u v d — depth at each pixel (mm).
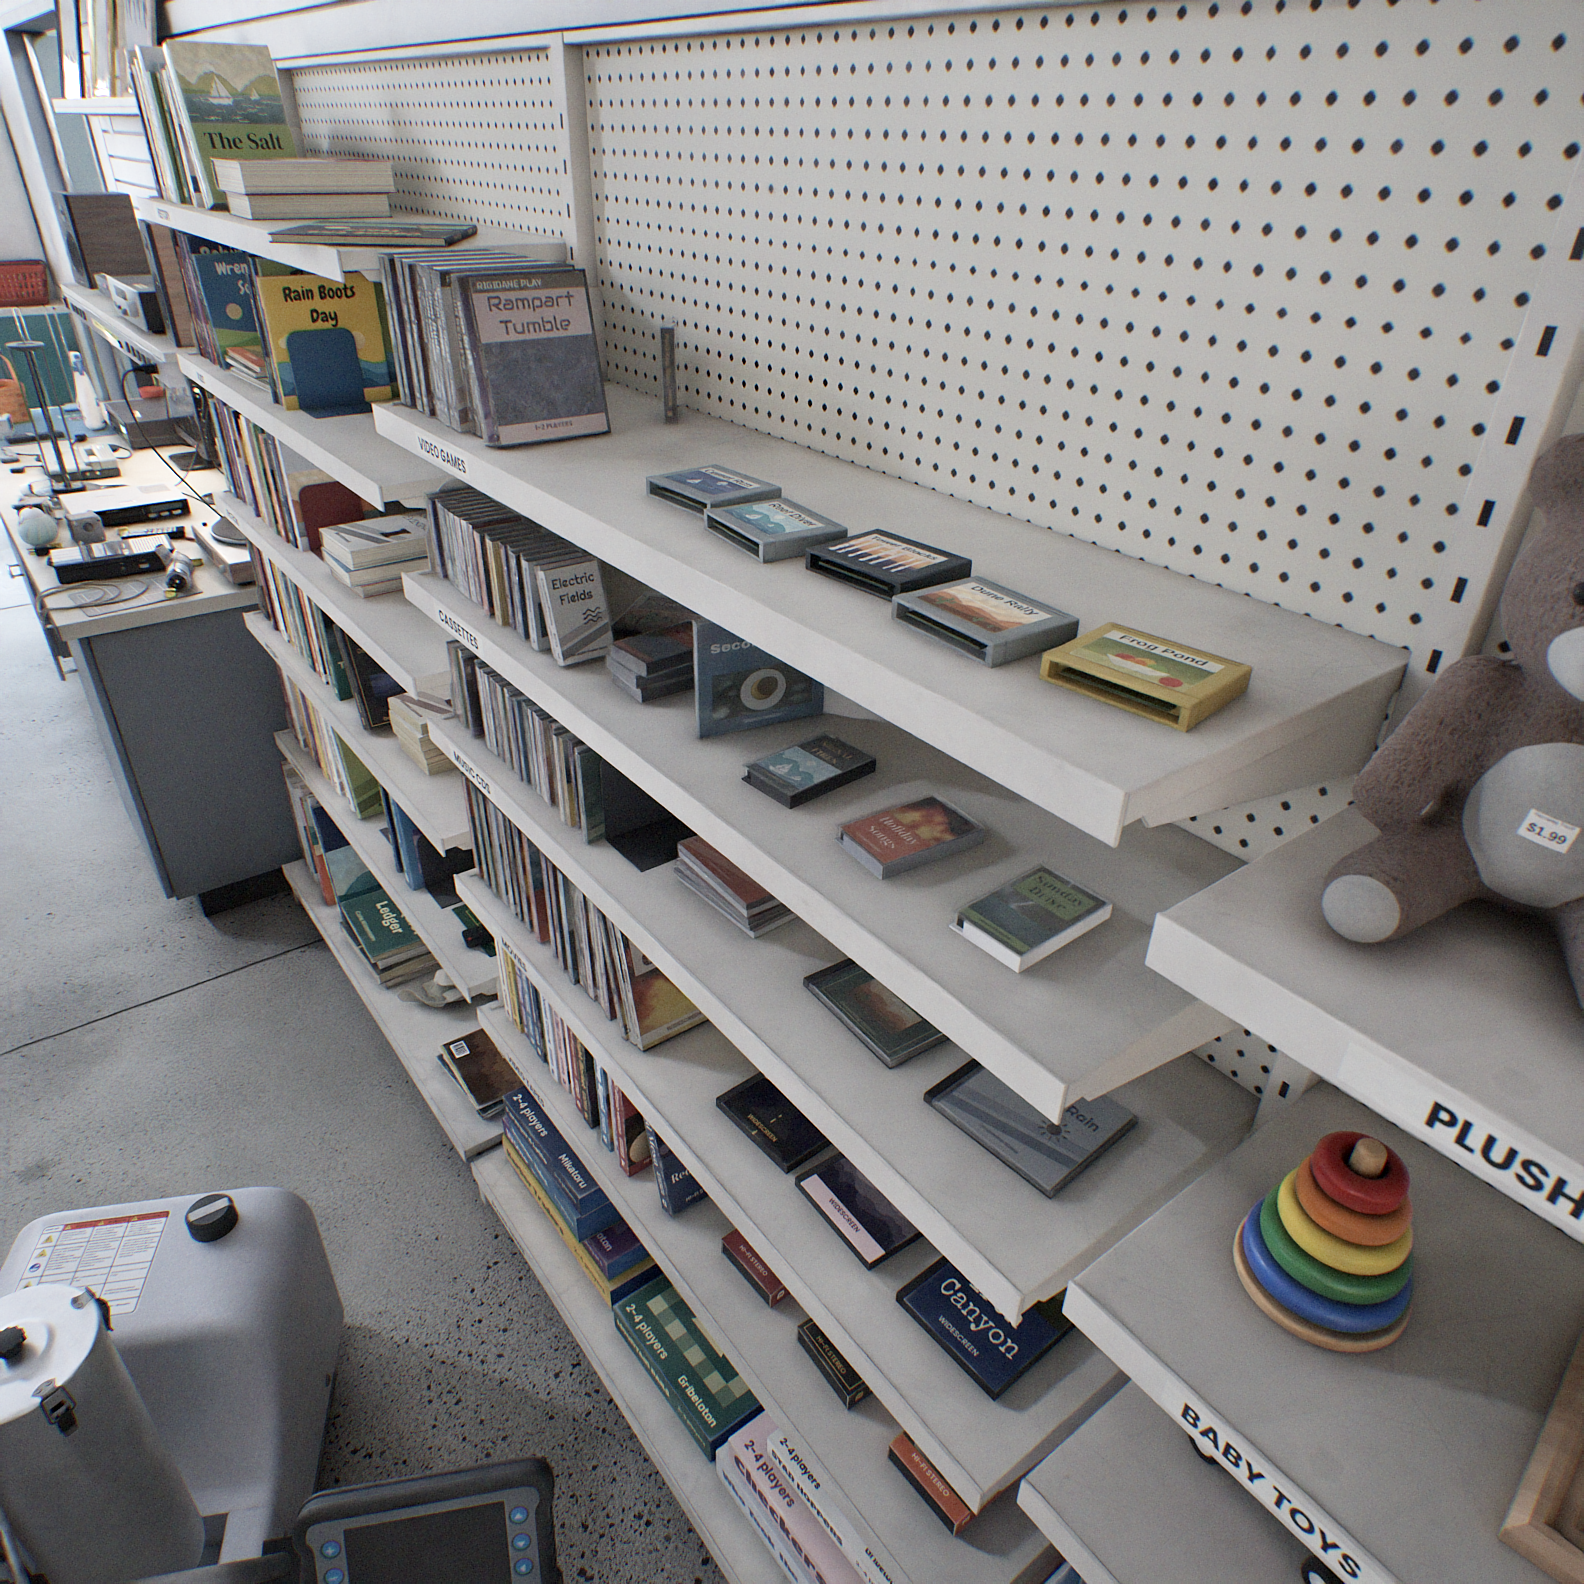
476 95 1596
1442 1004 543
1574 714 535
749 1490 1497
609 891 1250
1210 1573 846
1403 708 762
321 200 1723
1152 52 790
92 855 3133
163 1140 2265
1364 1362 721
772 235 1175
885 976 834
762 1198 1232
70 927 2854
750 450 1216
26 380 6130
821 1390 1332
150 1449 1243
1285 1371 714
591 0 1381
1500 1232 809
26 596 4807
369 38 1931
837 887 890
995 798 1015
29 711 3881
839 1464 1258
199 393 3211
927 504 1052
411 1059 2270
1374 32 677
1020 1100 979
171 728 2625
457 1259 2042
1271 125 741
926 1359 1074
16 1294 1176
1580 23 598
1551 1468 648
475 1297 1976
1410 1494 651
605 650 1259
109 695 2512
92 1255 1623
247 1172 2201
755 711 1114
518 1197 1983
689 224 1285
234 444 2235
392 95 1821
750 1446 1493
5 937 2814
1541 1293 767
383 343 1872
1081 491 956
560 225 1519
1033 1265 846
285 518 2074
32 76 5148
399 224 1520
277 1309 1599
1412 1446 675
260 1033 2536
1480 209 661
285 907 2944
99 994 2638
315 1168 2213
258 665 2686
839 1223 1188
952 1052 1041
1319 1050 542
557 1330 1925
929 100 959
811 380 1197
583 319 1211
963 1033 776
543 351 1193
